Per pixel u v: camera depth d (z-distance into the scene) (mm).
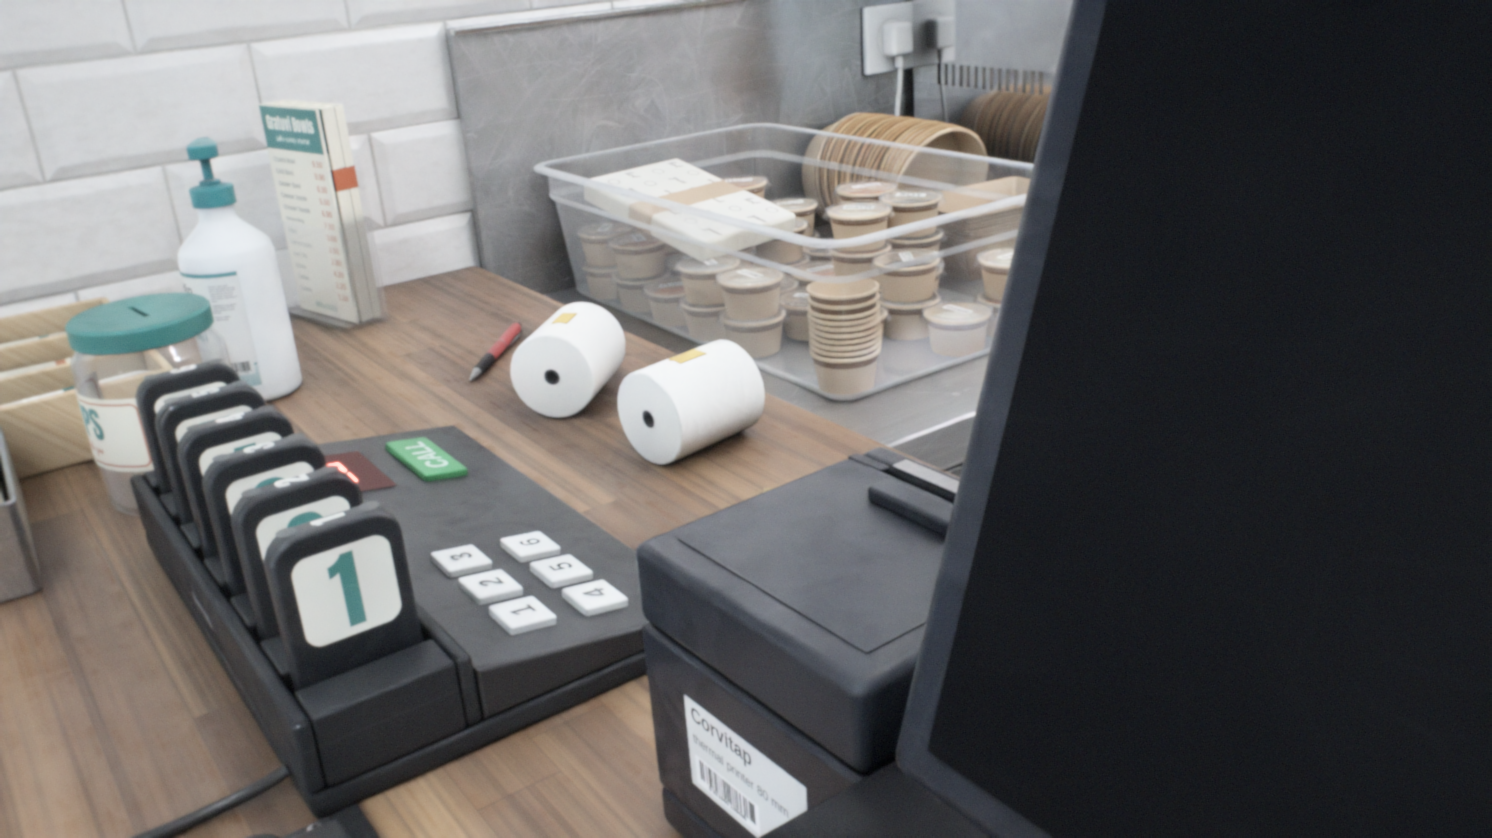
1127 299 184
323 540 524
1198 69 175
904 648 384
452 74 1307
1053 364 194
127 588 731
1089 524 188
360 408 981
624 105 1413
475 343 1113
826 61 1563
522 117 1345
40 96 1091
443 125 1315
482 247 1361
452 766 557
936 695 213
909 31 1585
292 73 1208
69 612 709
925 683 215
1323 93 161
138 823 535
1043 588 194
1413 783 150
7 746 593
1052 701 192
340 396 1009
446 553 658
